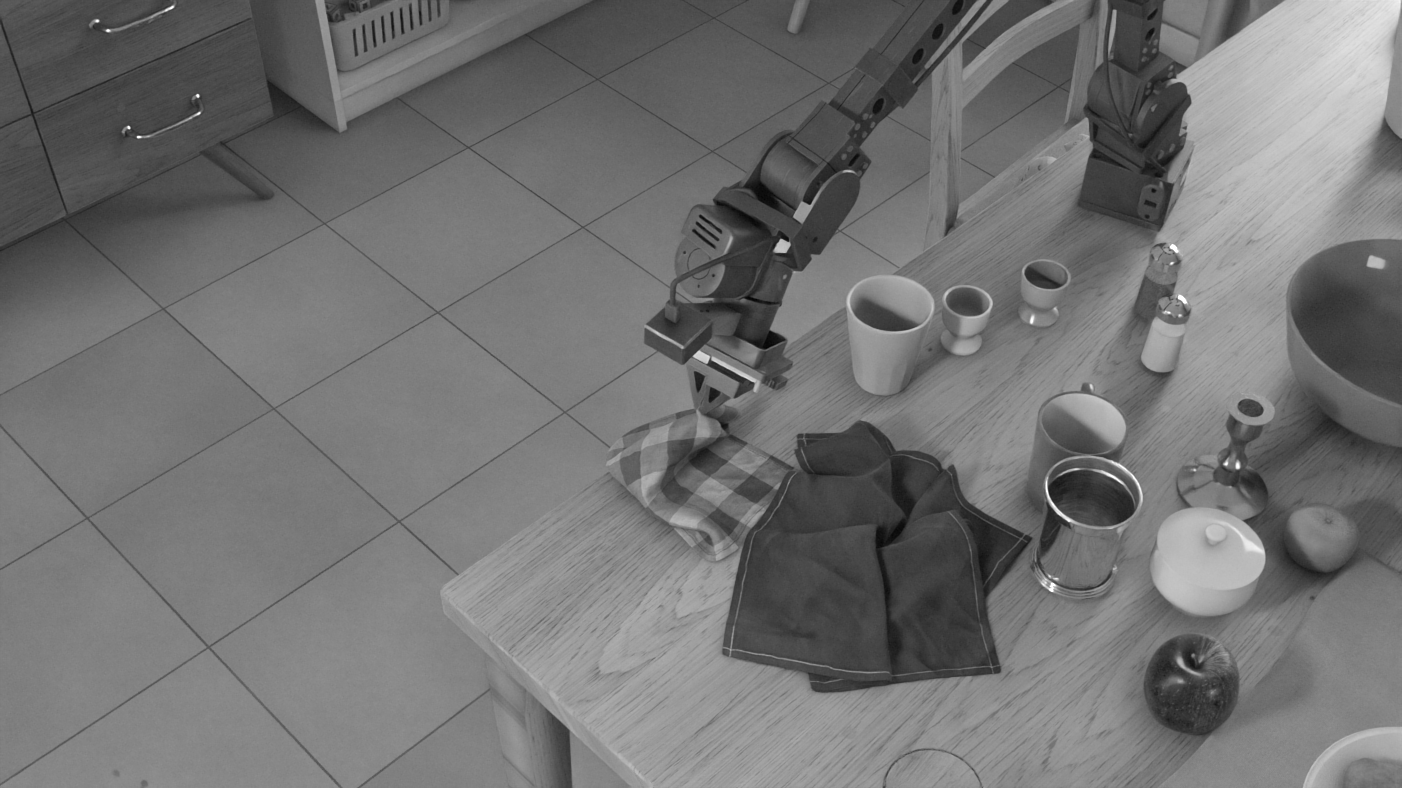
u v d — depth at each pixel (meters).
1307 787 1.282
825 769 1.310
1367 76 2.022
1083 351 1.661
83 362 2.680
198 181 3.022
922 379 1.627
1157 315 1.598
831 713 1.347
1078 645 1.401
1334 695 1.366
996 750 1.326
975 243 1.778
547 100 3.227
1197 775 1.304
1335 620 1.422
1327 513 1.453
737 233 1.345
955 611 1.420
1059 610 1.427
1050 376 1.634
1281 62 2.040
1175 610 1.430
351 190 3.013
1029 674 1.379
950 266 1.750
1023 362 1.648
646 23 3.430
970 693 1.364
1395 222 1.820
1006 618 1.420
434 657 2.281
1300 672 1.381
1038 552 1.446
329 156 3.084
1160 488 1.531
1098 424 1.499
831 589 1.413
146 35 2.564
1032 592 1.441
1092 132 1.781
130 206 2.966
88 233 2.910
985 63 2.194
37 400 2.616
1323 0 2.145
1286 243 1.790
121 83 2.576
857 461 1.502
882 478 1.484
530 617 1.409
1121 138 1.723
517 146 3.119
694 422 1.476
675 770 1.306
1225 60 2.041
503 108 3.205
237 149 3.093
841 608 1.404
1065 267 1.668
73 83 2.514
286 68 3.164
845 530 1.428
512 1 3.317
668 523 1.469
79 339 2.718
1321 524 1.442
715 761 1.313
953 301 1.652
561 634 1.398
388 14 3.109
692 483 1.515
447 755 2.171
